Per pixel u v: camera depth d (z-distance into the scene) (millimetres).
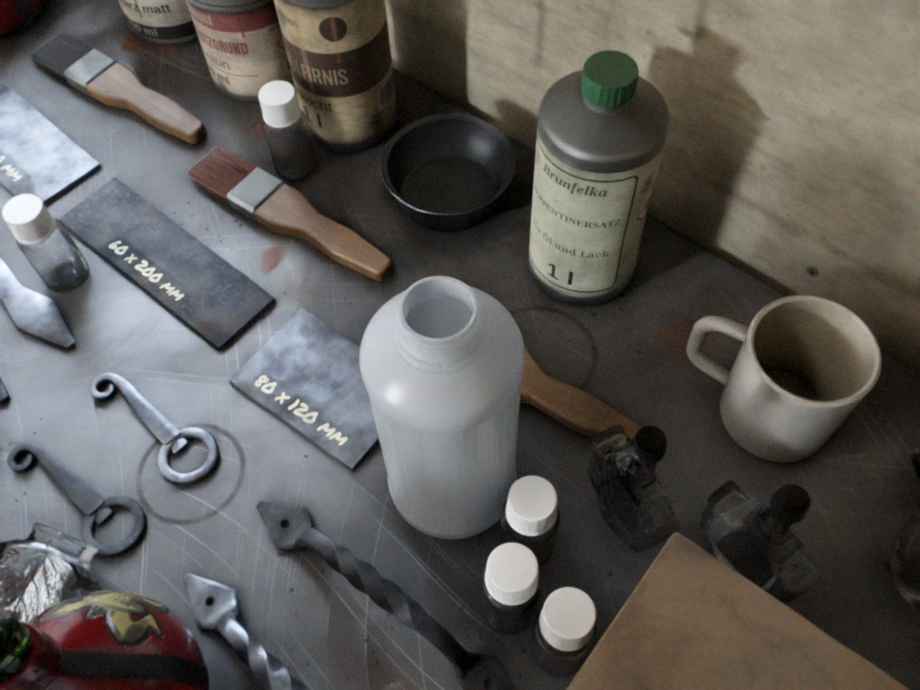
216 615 570
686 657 438
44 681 417
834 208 615
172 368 672
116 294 709
